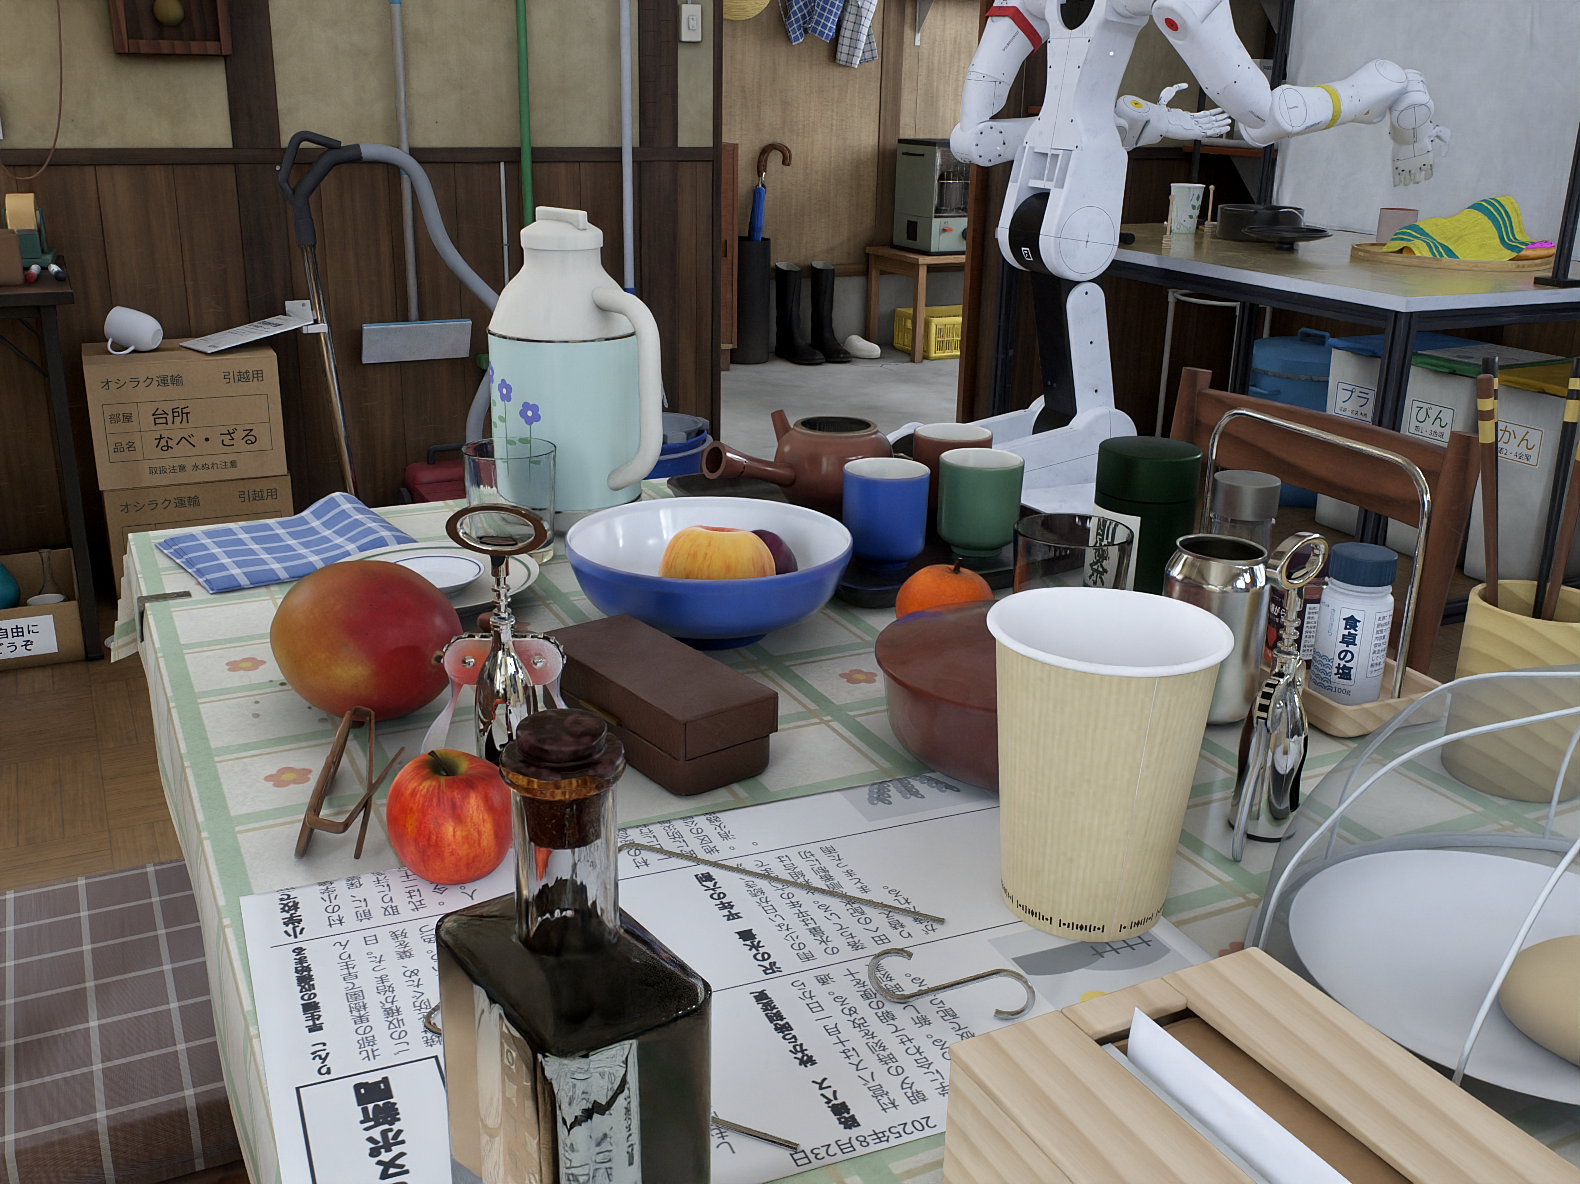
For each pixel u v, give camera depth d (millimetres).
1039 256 2813
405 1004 650
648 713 845
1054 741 673
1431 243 2959
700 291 3963
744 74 6030
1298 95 2632
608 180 3760
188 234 3362
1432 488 1342
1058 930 710
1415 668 1353
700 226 3908
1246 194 4696
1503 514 3519
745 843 793
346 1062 611
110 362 3096
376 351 3572
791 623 1031
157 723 1071
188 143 3306
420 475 3563
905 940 706
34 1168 908
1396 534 3818
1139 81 4388
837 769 882
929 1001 660
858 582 1199
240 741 902
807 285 6444
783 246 6338
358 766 873
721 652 1058
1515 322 2604
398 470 3742
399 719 937
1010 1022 646
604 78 3678
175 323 3406
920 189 6213
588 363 1270
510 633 812
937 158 6073
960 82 6481
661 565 1030
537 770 391
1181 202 3446
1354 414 3883
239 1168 954
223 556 1218
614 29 3653
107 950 1112
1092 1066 514
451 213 3610
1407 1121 489
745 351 6147
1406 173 2962
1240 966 574
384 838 791
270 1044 621
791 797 846
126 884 1203
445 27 3476
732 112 6056
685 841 794
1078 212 2758
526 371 1271
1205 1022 555
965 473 1235
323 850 778
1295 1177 461
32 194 3038
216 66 3285
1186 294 4709
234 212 3391
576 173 3718
